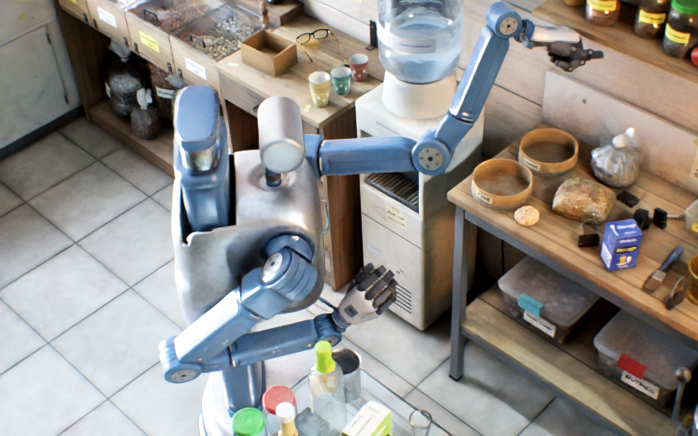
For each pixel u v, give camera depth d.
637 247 2.712
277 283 2.557
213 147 2.503
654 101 2.928
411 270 3.618
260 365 3.208
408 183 3.535
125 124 4.755
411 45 3.032
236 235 2.632
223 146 2.619
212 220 2.622
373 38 3.709
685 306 2.652
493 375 3.643
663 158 2.989
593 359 3.269
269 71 3.621
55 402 3.659
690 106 2.845
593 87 3.064
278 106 2.618
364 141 2.904
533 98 3.280
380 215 3.575
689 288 2.657
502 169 3.086
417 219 3.421
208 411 3.325
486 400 3.562
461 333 3.451
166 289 4.056
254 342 2.876
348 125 3.533
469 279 3.879
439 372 3.667
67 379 3.736
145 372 3.741
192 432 3.528
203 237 2.628
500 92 3.378
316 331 2.899
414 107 3.205
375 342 3.789
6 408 3.651
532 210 2.929
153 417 3.585
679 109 2.878
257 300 2.603
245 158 2.777
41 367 3.786
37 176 4.643
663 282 2.720
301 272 2.576
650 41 2.662
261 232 2.639
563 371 3.239
